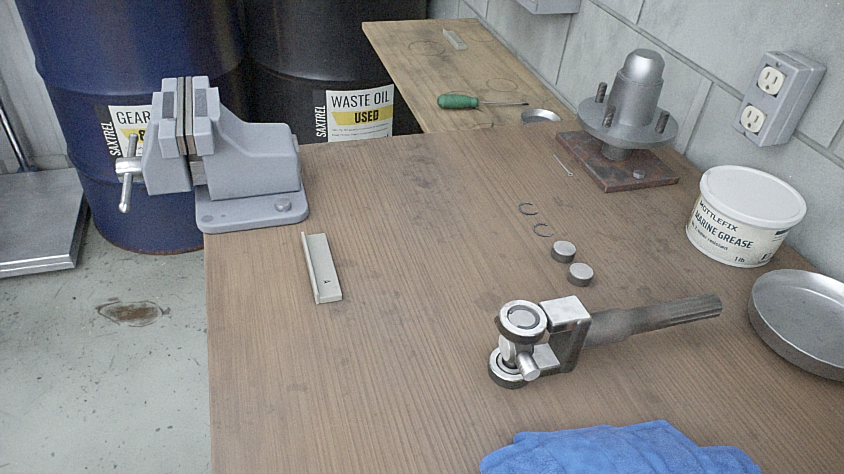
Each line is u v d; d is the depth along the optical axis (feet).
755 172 2.379
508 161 2.774
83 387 5.048
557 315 1.671
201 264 6.326
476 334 1.924
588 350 1.905
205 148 2.032
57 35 4.889
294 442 1.581
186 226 6.249
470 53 4.610
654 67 2.462
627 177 2.664
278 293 2.005
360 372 1.774
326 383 1.735
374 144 2.808
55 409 4.867
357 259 2.167
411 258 2.192
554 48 4.066
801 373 1.892
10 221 6.253
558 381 1.800
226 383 1.711
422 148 2.811
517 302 1.699
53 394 4.975
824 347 1.952
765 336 1.922
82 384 5.070
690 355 1.918
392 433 1.623
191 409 4.958
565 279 2.161
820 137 2.274
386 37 4.746
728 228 2.206
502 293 2.081
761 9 2.446
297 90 5.835
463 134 2.943
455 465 1.562
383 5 5.416
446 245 2.264
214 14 5.321
